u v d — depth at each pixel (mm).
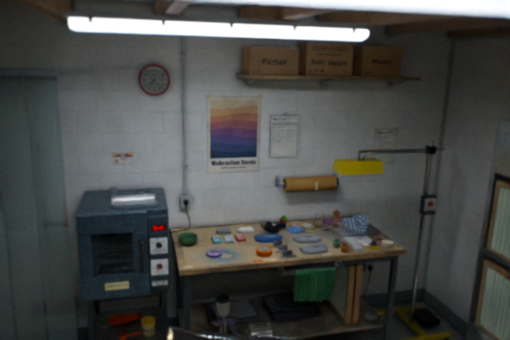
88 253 2961
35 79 2990
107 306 3700
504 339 3058
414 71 3886
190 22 2337
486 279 3196
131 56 3300
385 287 4342
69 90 3251
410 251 4316
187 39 3368
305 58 3390
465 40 3773
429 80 3942
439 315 4238
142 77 3330
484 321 3227
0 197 3292
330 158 3883
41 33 3123
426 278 4418
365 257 3298
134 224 2991
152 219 3026
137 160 3485
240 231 3594
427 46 3862
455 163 3951
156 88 3372
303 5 2124
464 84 3805
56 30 3141
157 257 3097
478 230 3714
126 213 2967
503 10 956
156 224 3041
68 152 3348
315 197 3934
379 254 3322
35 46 3133
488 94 3551
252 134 3661
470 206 3793
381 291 4341
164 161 3538
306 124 3757
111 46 3252
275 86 3617
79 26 2229
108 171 3451
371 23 2744
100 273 3327
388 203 4131
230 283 3926
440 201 4167
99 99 3315
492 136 3529
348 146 3898
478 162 3684
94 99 3307
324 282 3192
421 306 4385
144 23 2287
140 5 3236
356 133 3888
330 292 3211
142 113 3413
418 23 3304
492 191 3091
